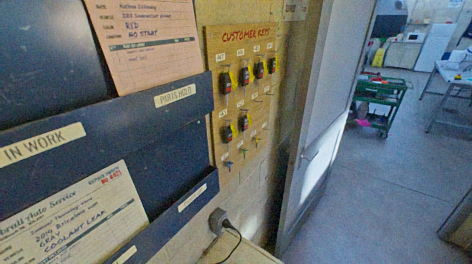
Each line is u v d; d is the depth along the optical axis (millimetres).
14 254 312
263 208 1383
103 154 348
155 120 415
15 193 268
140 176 472
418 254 1685
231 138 692
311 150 1283
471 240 1681
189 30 456
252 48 689
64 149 299
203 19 500
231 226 782
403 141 3185
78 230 378
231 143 754
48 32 279
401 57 7200
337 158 2812
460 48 6683
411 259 1651
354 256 1672
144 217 492
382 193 2260
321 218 1984
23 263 322
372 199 2187
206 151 655
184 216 590
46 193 296
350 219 1974
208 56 530
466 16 6337
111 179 410
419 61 6877
